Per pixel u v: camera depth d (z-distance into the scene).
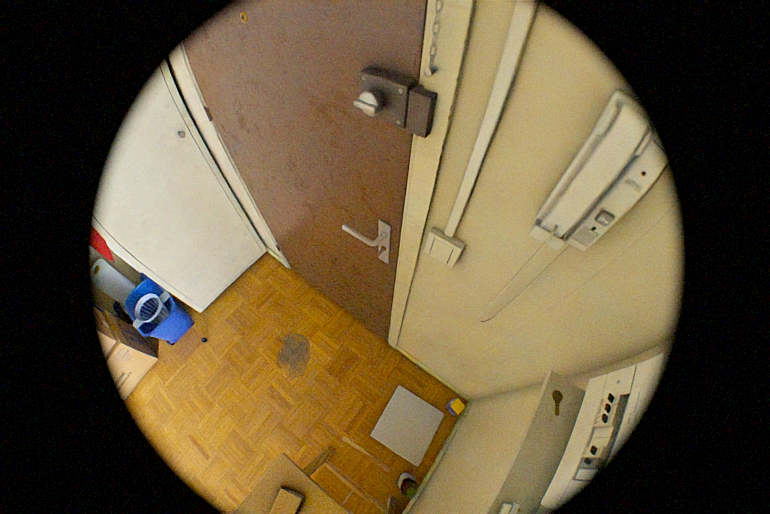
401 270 0.795
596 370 0.556
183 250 1.272
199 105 0.854
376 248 0.818
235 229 1.507
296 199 0.932
